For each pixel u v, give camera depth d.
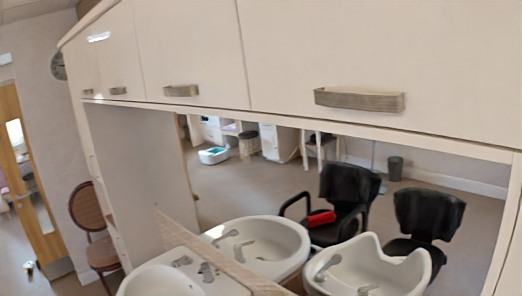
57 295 2.763
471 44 0.323
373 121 0.472
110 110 1.919
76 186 2.788
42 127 2.494
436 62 0.368
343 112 0.509
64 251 3.065
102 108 1.882
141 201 2.159
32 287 2.872
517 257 0.339
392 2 0.383
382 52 0.423
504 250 0.353
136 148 2.079
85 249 2.916
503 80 0.305
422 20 0.361
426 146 0.416
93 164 2.034
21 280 2.983
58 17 2.387
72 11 2.459
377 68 0.438
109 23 1.124
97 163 1.918
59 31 2.426
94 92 1.521
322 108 0.538
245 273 1.543
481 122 0.345
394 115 0.442
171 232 2.122
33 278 3.028
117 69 1.179
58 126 2.593
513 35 0.276
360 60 0.454
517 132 0.309
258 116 0.662
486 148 0.347
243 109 0.692
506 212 0.343
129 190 2.090
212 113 0.780
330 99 0.479
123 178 2.050
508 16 0.272
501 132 0.326
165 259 1.873
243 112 0.693
